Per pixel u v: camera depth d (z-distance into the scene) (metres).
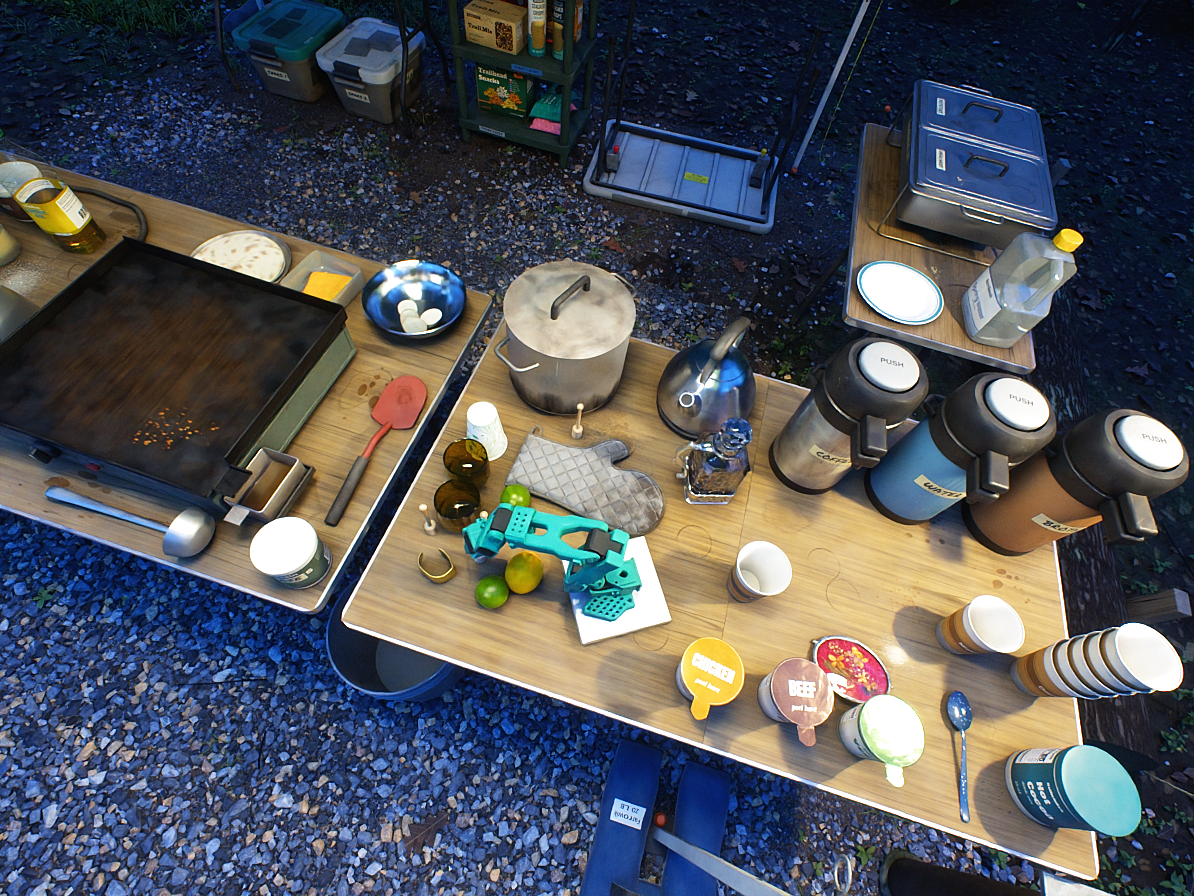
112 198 1.327
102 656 1.508
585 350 0.979
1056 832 0.863
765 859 1.426
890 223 1.592
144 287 1.066
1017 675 0.961
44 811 1.332
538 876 1.361
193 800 1.373
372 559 0.972
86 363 0.971
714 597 0.997
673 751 1.526
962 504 1.141
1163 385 2.416
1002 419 0.850
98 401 0.937
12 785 1.350
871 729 0.814
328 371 1.088
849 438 0.938
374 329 1.223
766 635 0.972
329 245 2.355
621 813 1.373
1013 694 0.962
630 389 1.209
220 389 0.971
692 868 1.331
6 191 1.202
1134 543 0.851
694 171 2.827
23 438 0.953
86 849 1.303
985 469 0.855
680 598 0.990
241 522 0.897
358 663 1.405
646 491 1.059
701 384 1.068
